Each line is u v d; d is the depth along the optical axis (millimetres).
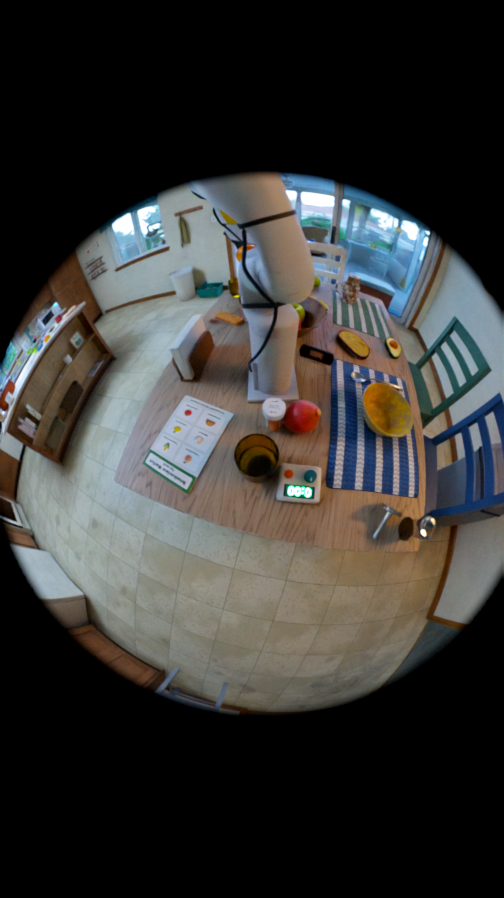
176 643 705
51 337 658
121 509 1080
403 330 1800
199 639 744
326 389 488
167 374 524
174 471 412
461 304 720
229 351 547
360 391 484
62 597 432
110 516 1055
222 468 416
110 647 428
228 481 406
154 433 451
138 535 1020
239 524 373
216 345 561
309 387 490
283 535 363
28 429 692
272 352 340
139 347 1696
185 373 475
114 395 1455
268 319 283
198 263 1680
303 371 511
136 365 1581
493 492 283
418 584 812
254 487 400
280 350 337
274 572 955
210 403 478
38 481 1115
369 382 497
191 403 476
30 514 932
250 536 1038
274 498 391
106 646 406
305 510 381
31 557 432
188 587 907
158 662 568
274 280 188
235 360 531
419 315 1546
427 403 825
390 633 667
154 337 1740
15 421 543
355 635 720
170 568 950
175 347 390
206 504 388
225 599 886
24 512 915
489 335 489
